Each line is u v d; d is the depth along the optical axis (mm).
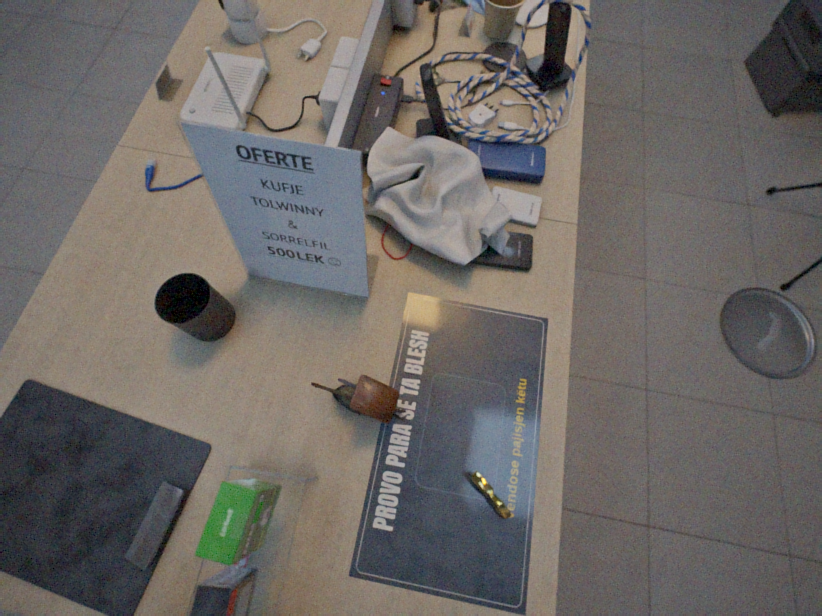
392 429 646
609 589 1337
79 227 766
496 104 890
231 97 761
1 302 1653
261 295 723
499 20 913
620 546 1381
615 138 2005
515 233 759
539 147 817
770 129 2042
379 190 731
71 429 635
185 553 582
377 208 736
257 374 674
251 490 450
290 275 711
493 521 602
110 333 694
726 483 1456
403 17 931
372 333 702
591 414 1534
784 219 1855
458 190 747
